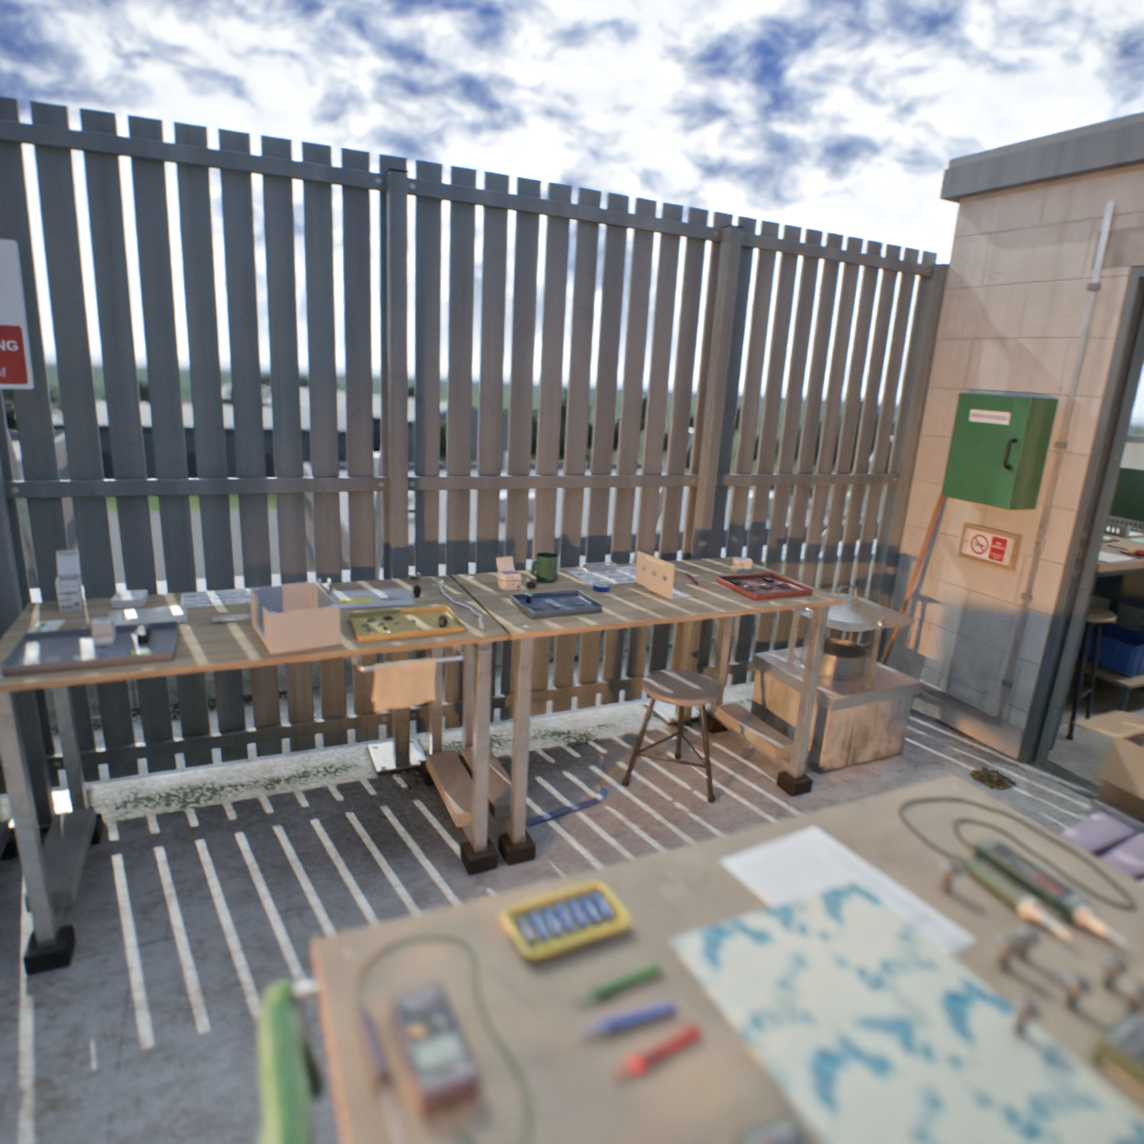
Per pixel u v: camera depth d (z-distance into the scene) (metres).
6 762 1.683
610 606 2.428
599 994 0.864
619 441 2.996
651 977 0.905
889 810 1.297
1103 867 1.161
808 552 3.589
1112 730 1.768
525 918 0.989
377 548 3.063
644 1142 0.703
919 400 3.530
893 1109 0.744
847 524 3.650
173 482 2.324
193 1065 1.607
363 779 2.790
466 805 2.401
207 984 1.825
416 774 2.847
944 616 3.516
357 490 2.575
